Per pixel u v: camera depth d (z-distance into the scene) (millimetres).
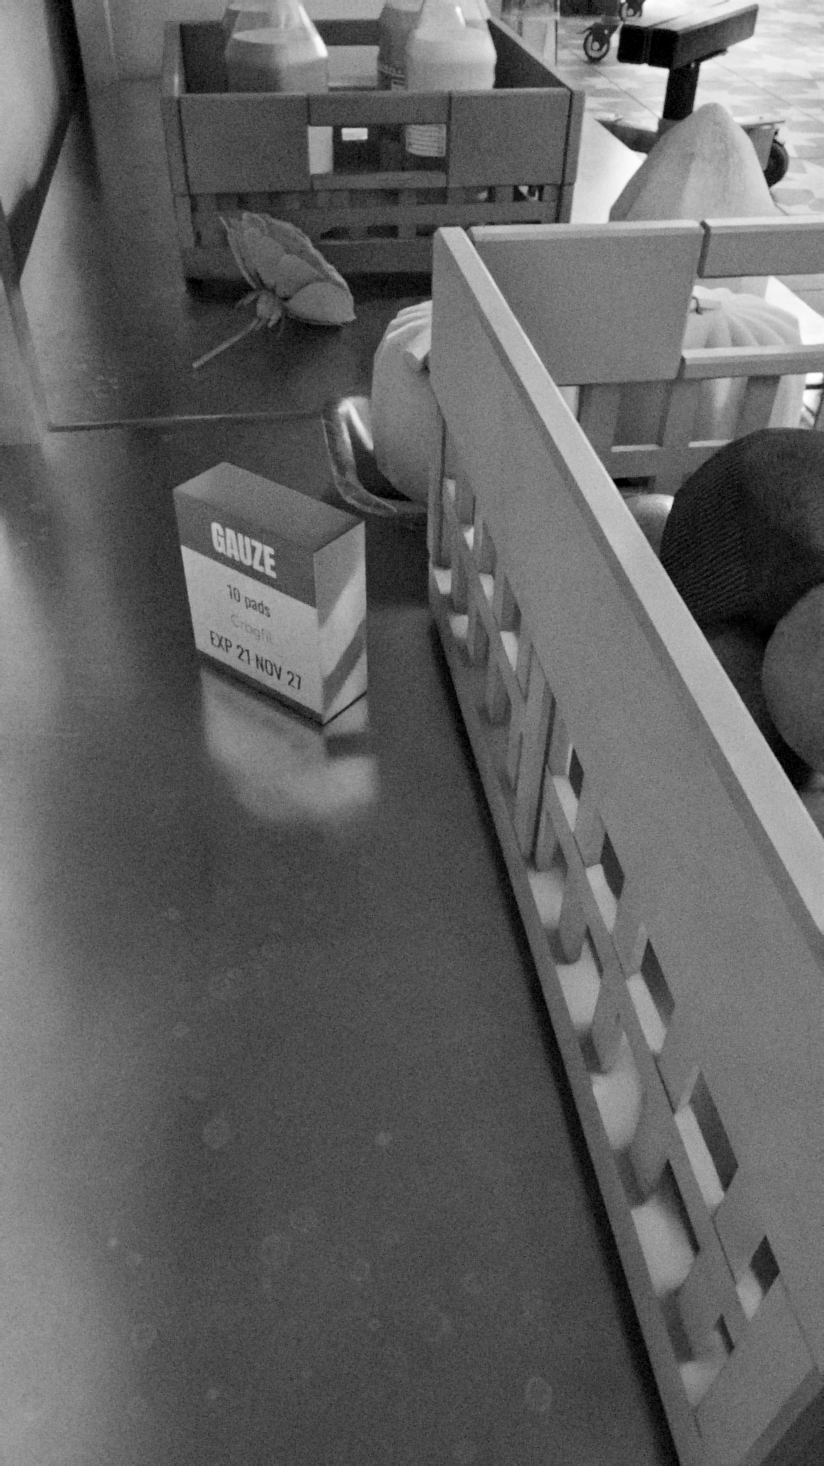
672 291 427
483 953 366
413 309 556
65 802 415
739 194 680
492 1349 274
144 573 533
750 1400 203
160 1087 327
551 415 290
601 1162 292
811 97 2194
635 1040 264
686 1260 260
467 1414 263
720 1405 220
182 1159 310
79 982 354
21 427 624
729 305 556
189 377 703
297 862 394
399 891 385
